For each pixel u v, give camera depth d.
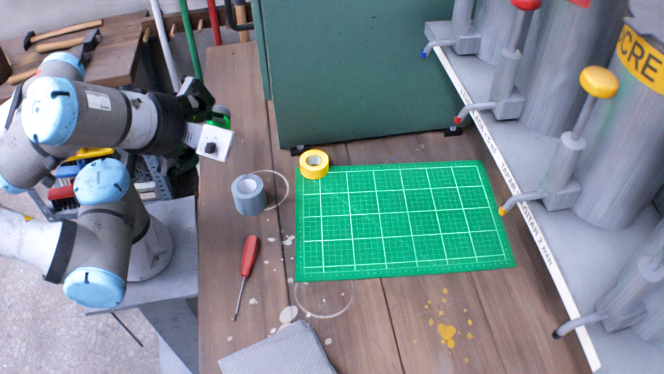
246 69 1.095
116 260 0.608
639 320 0.358
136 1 1.458
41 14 1.402
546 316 0.674
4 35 1.418
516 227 0.787
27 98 0.378
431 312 0.688
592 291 0.397
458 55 0.643
